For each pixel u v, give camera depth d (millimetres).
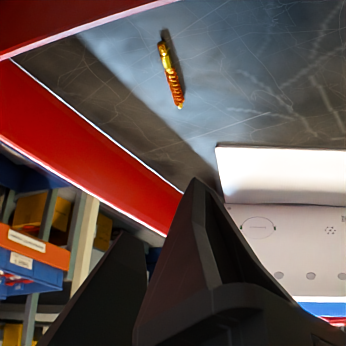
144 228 2454
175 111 254
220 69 221
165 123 266
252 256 136
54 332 125
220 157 300
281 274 313
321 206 371
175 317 81
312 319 91
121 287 153
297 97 243
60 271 1479
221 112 256
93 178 262
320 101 246
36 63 211
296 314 86
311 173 320
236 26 193
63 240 2053
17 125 208
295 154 296
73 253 1544
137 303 155
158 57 211
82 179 252
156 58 212
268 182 333
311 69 221
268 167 312
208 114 258
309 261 324
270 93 240
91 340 133
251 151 293
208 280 85
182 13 185
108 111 253
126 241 166
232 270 134
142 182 311
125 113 255
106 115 257
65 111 243
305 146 292
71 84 228
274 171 317
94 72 220
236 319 79
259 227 349
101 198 268
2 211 1735
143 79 227
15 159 1605
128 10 130
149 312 89
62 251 1495
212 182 344
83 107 248
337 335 96
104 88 233
